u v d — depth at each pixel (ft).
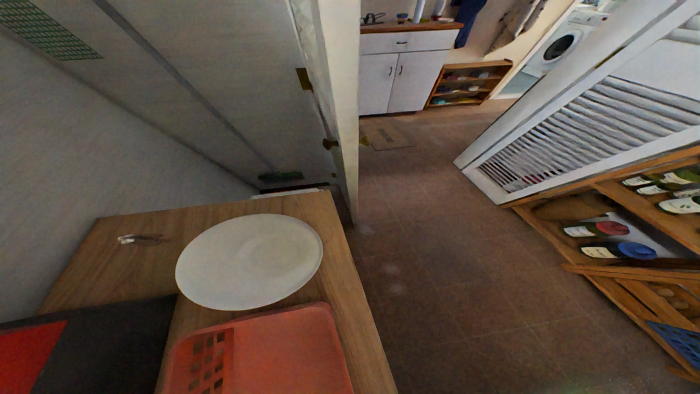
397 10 4.370
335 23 0.453
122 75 1.586
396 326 2.902
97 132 1.562
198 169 2.617
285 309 0.891
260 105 2.091
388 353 2.700
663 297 2.720
